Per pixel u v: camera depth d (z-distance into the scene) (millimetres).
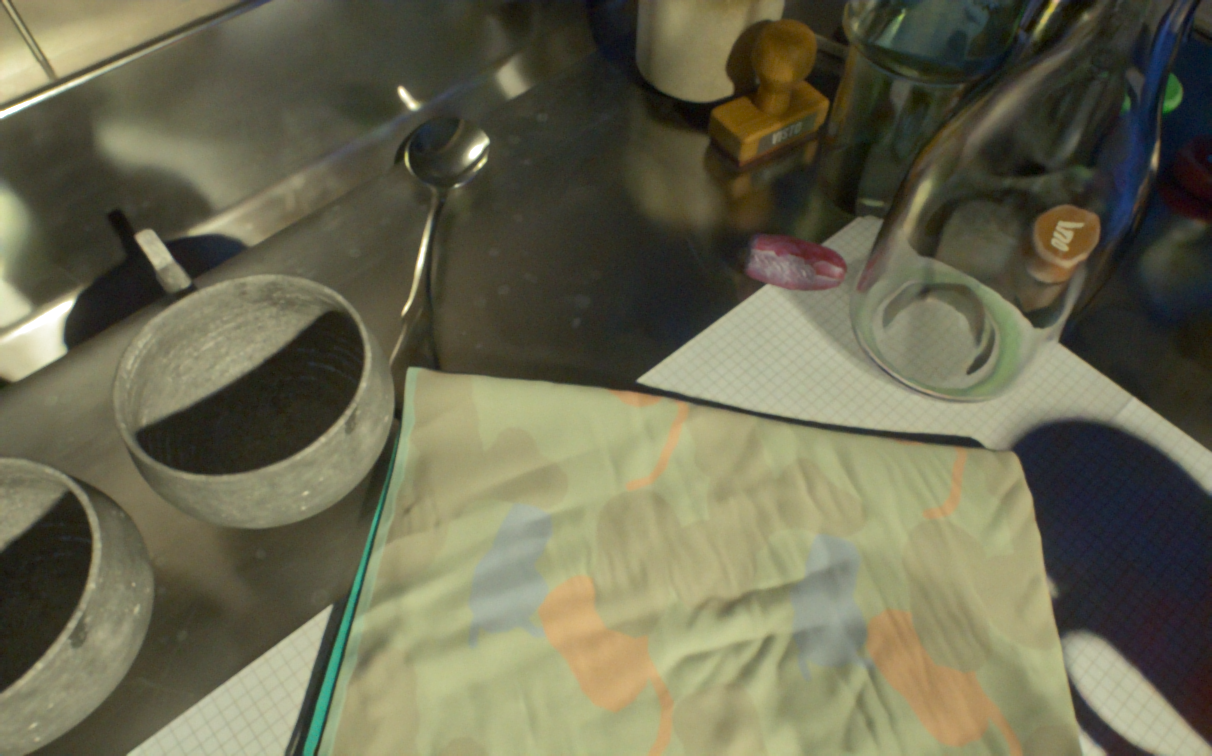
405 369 349
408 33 394
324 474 271
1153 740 281
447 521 302
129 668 285
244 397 330
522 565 294
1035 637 286
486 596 288
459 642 279
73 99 305
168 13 323
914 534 305
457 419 322
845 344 369
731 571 295
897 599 292
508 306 376
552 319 373
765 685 274
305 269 384
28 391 344
